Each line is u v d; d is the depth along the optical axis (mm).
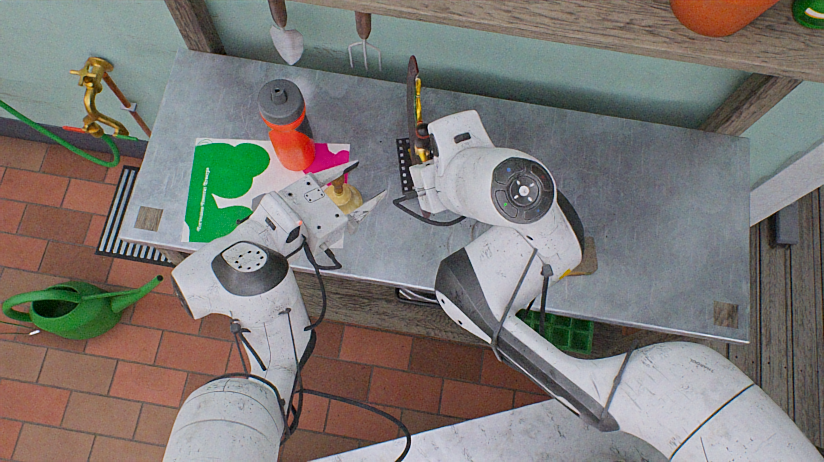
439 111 1316
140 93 1741
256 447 639
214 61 1340
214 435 628
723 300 1209
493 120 1313
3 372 1968
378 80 1335
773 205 1723
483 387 1985
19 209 2128
